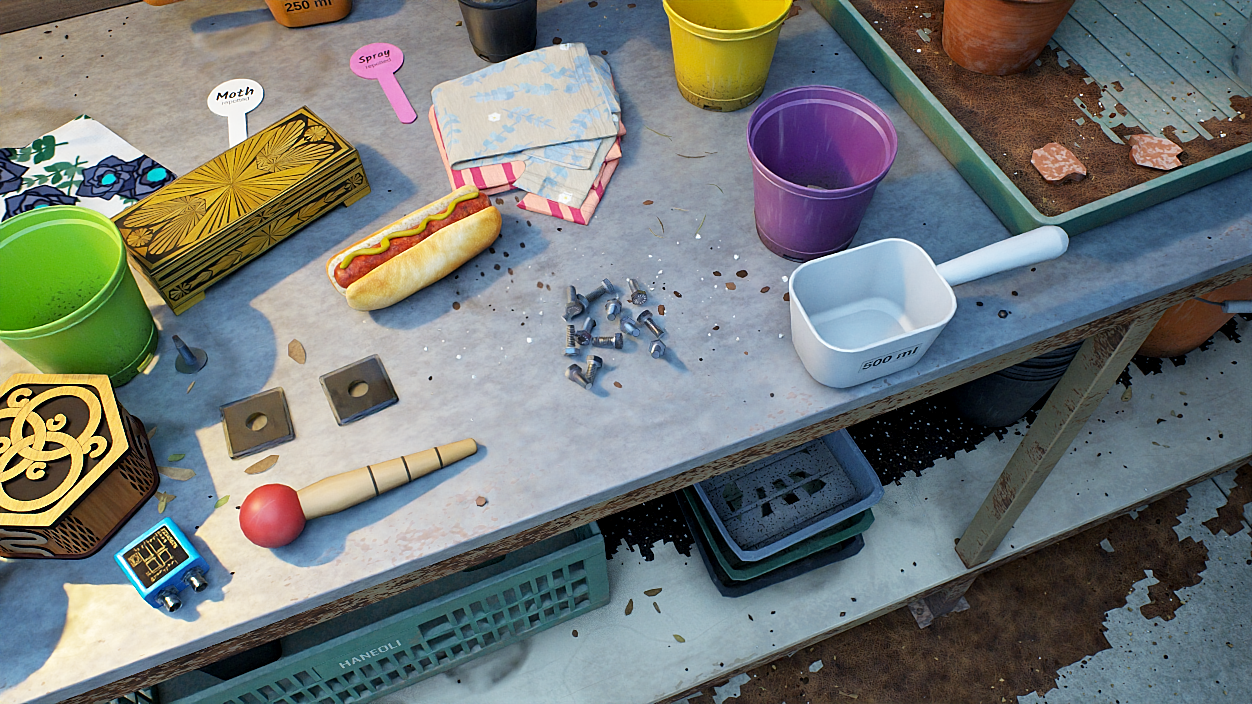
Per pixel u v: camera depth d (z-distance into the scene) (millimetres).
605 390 792
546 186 902
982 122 946
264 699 1165
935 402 1548
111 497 711
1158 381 1568
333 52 1026
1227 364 1584
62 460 697
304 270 865
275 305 844
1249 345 1604
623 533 1434
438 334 825
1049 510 1447
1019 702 1490
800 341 780
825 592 1382
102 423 714
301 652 1122
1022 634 1545
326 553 718
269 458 761
